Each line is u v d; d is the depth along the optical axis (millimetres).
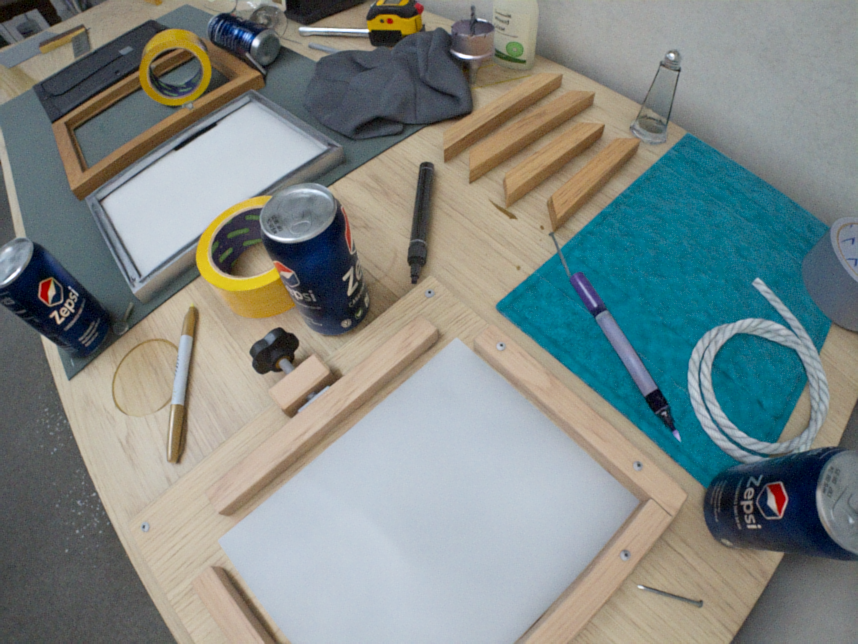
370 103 496
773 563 257
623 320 362
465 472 296
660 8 425
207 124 526
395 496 291
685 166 455
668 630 245
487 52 498
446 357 340
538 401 307
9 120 662
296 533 281
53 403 1343
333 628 249
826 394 301
